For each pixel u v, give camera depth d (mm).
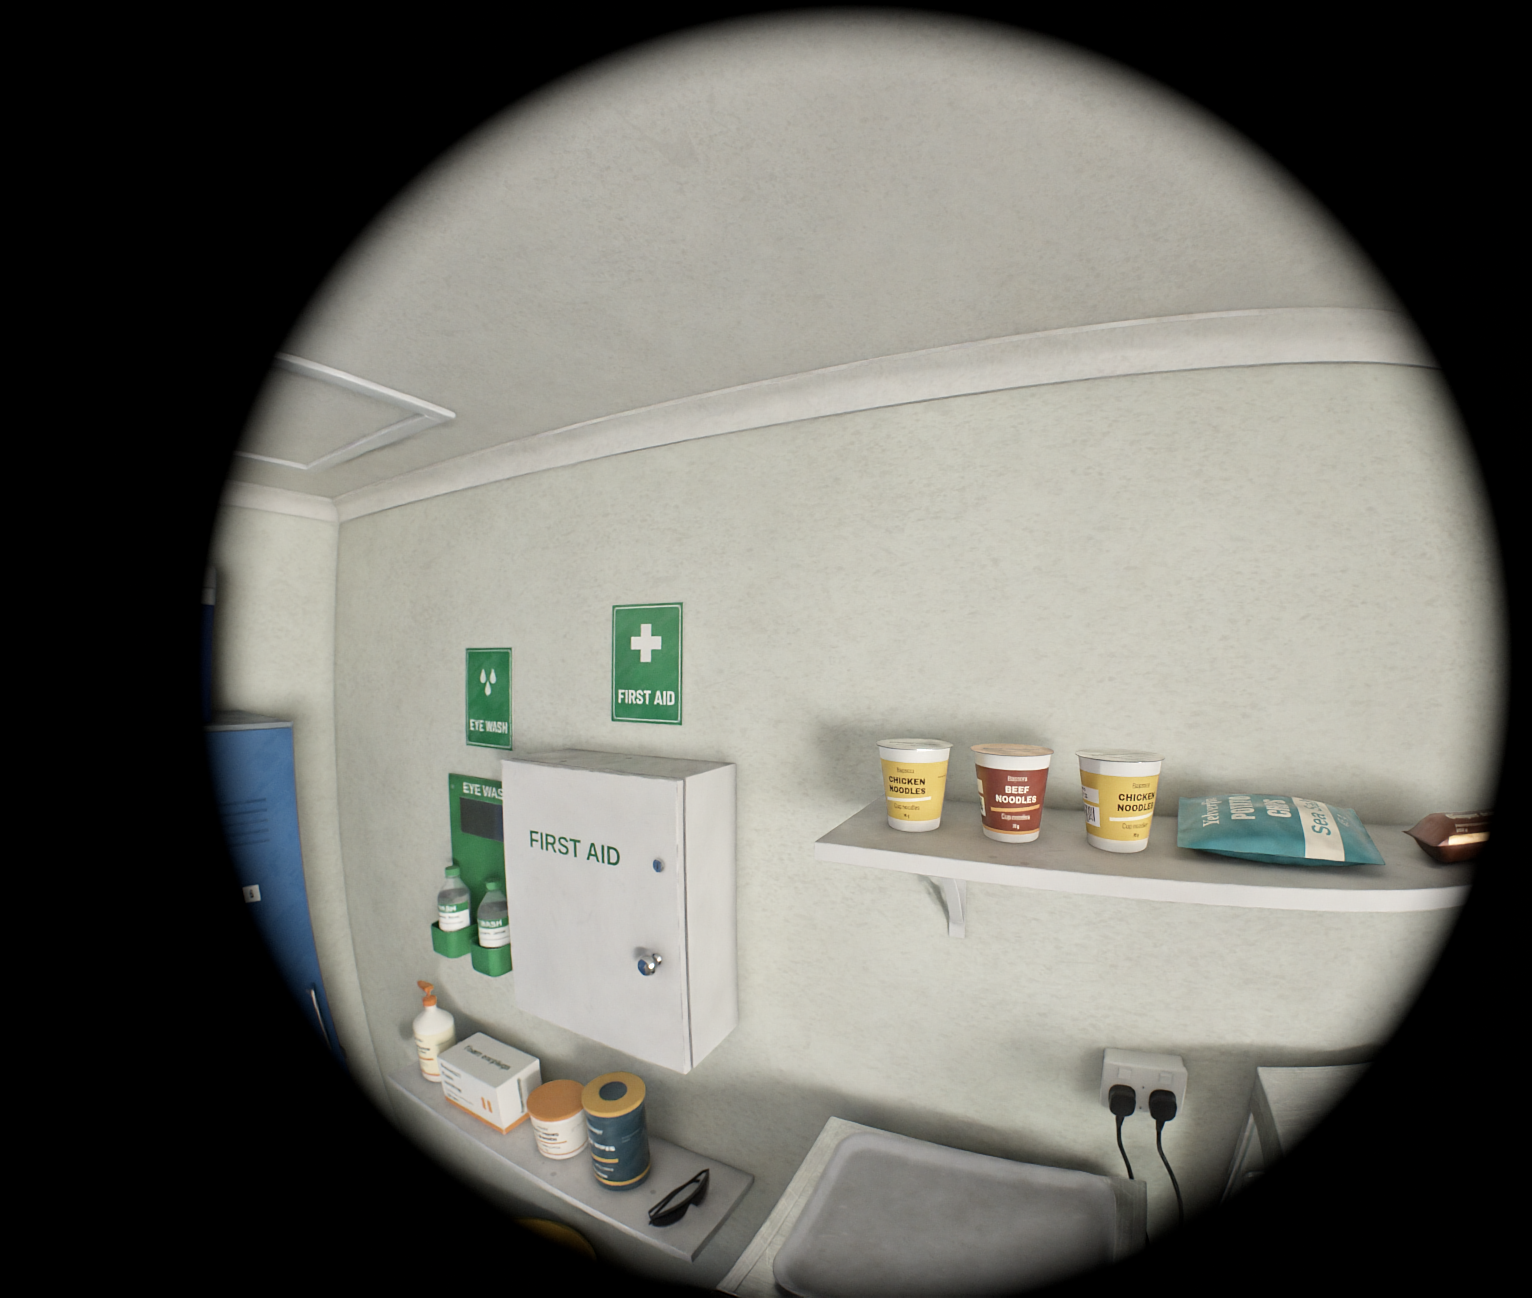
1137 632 764
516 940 971
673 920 841
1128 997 759
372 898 1431
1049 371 793
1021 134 436
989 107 409
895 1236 621
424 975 1343
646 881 859
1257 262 566
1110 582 777
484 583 1234
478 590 1242
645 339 779
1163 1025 741
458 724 1266
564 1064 1153
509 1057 1104
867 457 906
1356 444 661
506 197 486
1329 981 663
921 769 675
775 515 965
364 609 1431
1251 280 601
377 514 1416
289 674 1378
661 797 848
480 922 1109
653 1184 930
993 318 732
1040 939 805
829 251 605
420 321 680
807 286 670
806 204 532
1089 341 751
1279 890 480
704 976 892
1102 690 780
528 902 957
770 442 970
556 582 1149
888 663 891
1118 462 773
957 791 851
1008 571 827
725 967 949
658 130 429
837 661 923
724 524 1002
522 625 1185
